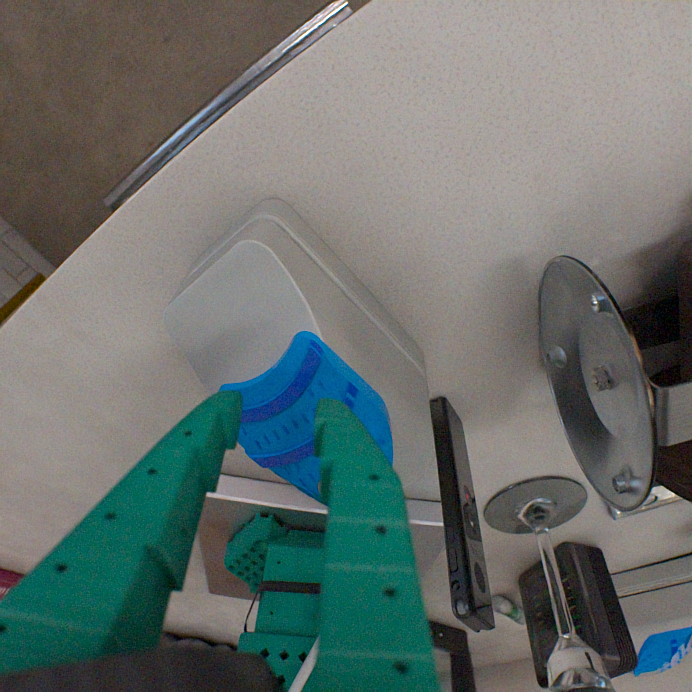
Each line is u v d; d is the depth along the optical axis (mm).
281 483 265
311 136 143
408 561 62
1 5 811
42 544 356
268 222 141
